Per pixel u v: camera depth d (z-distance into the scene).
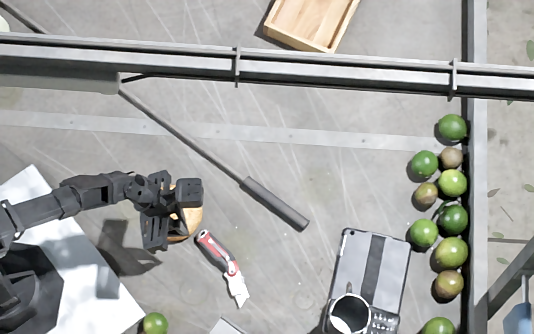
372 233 2.698
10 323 2.535
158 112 2.761
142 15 2.825
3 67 1.608
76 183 2.349
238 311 2.643
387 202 2.731
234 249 2.681
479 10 2.799
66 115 2.746
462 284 2.649
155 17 2.826
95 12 2.821
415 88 1.618
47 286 2.609
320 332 2.640
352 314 2.617
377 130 2.778
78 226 2.659
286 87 2.795
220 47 1.600
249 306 2.648
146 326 2.587
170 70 1.600
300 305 2.655
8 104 2.746
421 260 2.698
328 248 2.694
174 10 2.833
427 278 2.687
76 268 2.632
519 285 2.462
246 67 1.594
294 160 2.747
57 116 2.744
